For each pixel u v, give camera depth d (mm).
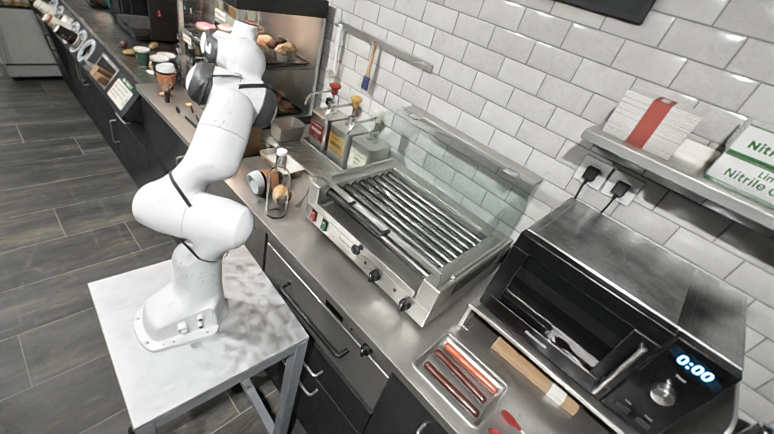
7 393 1492
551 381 1003
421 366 960
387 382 1033
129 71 2002
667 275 896
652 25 947
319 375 1313
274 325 1017
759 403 1001
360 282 1152
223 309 985
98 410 1521
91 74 2095
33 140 2811
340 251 1243
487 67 1280
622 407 835
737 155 776
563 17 1082
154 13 2335
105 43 2210
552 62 1133
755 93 854
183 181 768
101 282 995
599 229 1002
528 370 1014
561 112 1153
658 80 968
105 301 954
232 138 800
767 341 957
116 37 2333
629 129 899
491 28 1235
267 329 1002
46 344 1675
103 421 1495
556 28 1101
